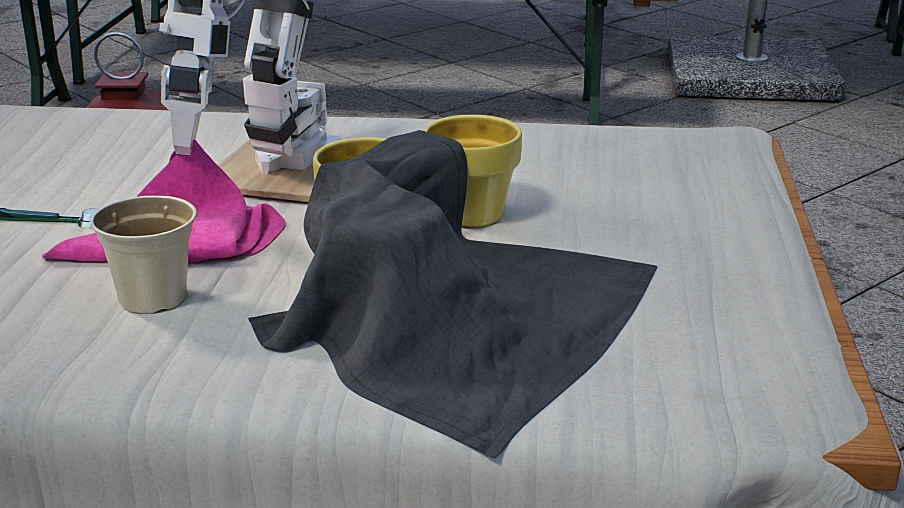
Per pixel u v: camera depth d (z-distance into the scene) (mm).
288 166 1396
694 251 1226
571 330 1078
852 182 3405
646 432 926
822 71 4114
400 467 928
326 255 1035
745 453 904
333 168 1166
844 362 1032
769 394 980
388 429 933
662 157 1460
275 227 1274
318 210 1114
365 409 952
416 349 1011
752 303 1121
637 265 1195
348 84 4208
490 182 1248
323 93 1426
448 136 1307
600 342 1059
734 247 1230
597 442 918
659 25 4895
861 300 2771
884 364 2517
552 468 913
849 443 925
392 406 954
